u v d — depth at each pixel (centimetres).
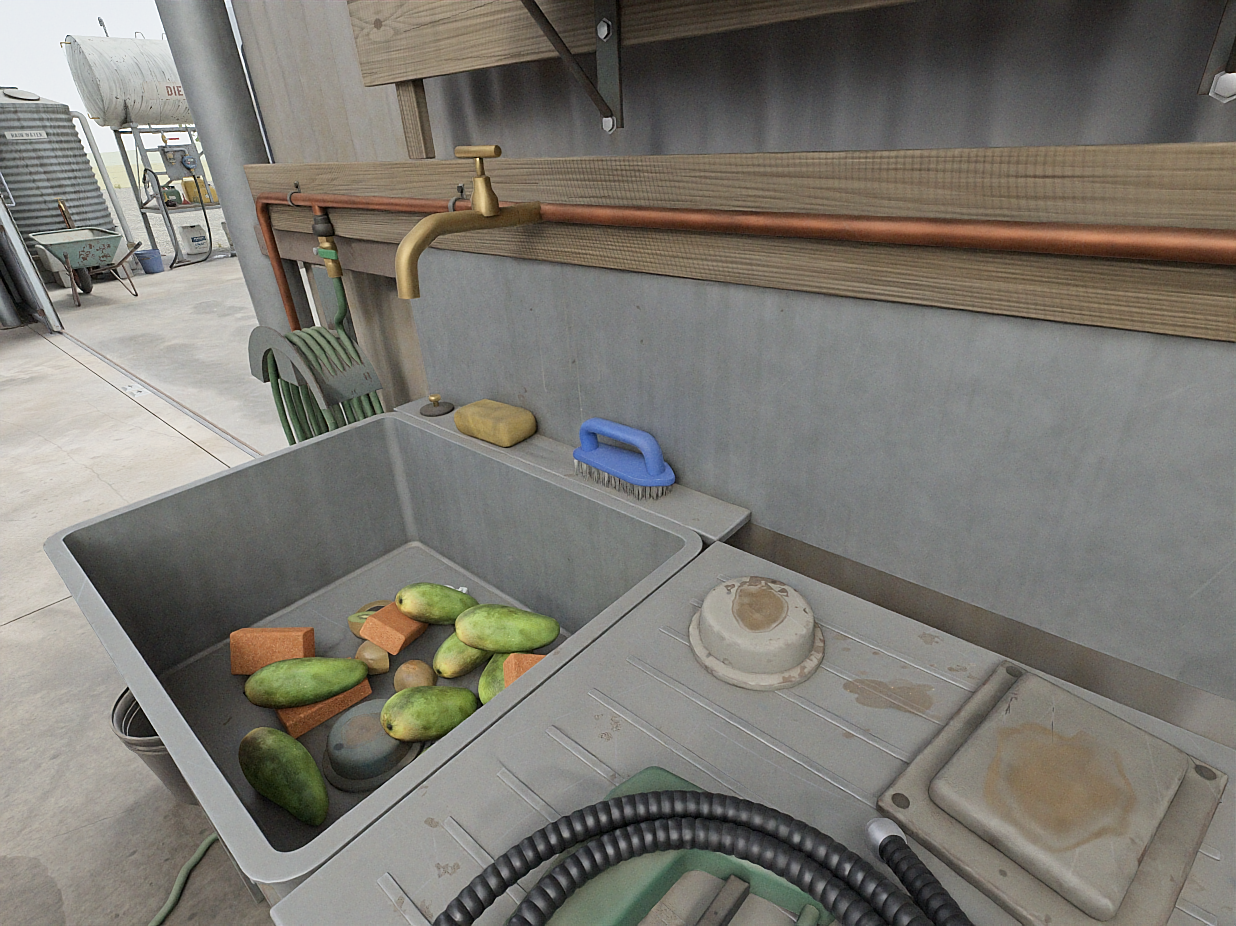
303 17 121.9
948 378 57.8
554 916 36.0
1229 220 41.6
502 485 96.4
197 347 477.1
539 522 93.2
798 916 38.3
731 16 55.9
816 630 58.6
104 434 335.4
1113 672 69.3
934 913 33.4
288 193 119.6
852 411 65.3
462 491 104.9
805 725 50.6
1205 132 49.2
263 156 144.6
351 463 109.6
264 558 102.0
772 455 74.0
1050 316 50.1
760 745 49.2
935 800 42.3
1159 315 45.7
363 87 115.6
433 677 89.9
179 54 130.9
